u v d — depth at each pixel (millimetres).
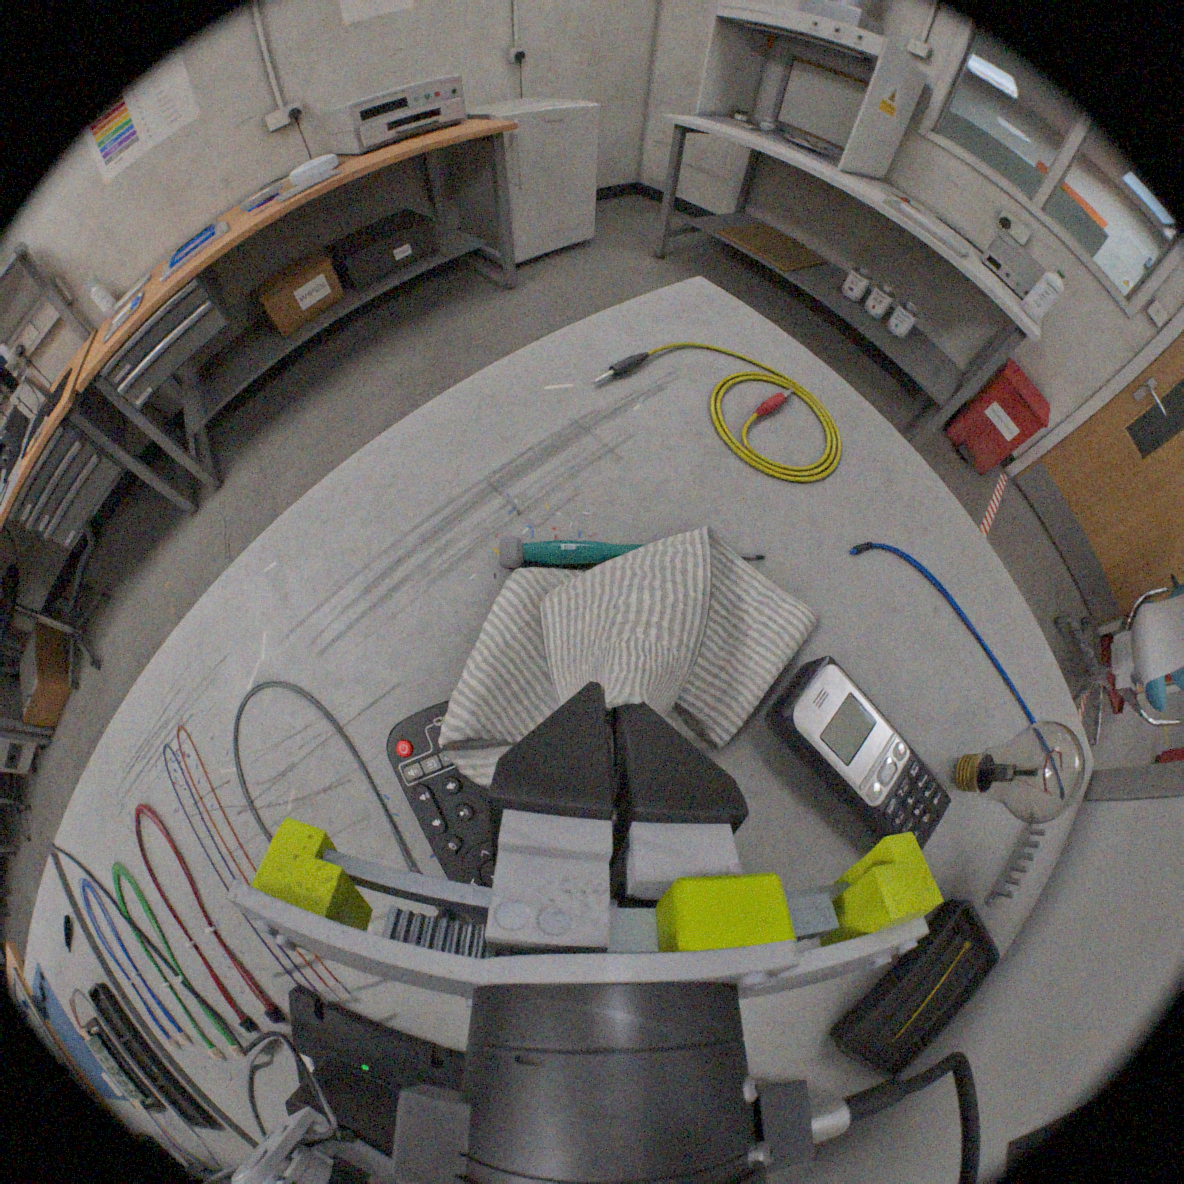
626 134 1398
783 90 680
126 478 1128
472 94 815
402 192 1159
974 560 248
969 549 251
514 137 871
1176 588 469
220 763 188
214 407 1037
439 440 252
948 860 186
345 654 212
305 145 639
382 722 204
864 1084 128
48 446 395
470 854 168
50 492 474
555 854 75
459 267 1548
